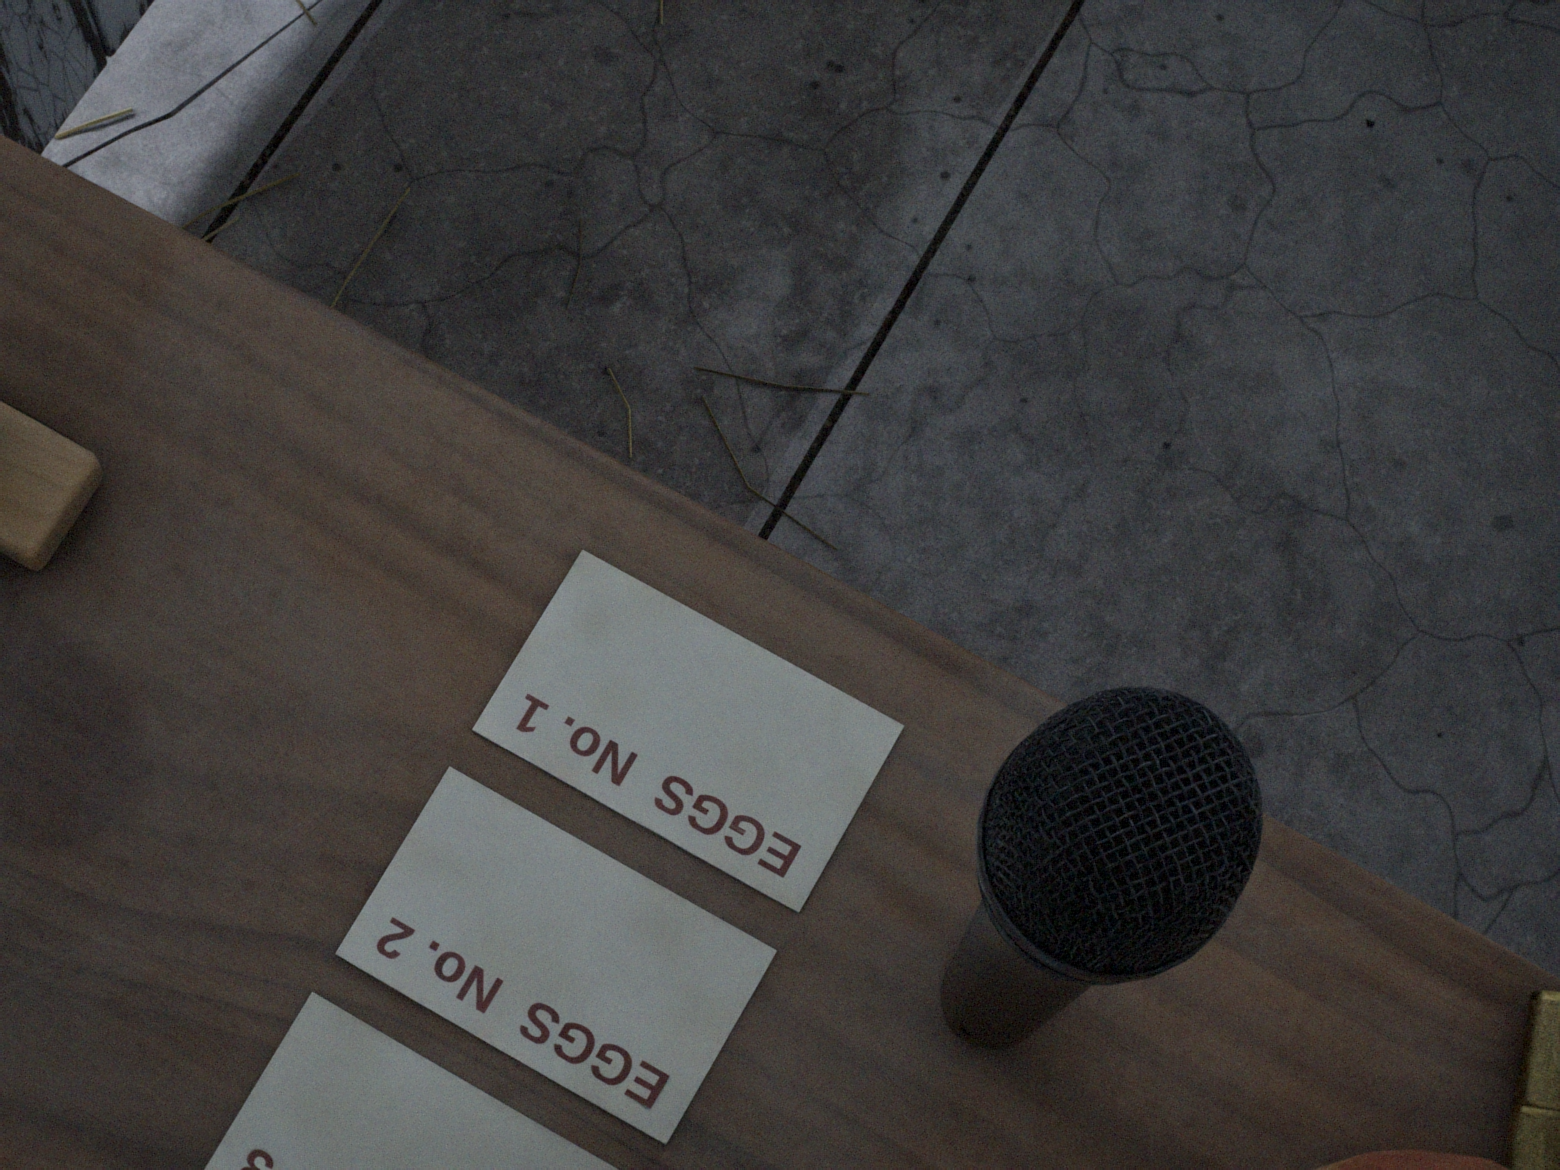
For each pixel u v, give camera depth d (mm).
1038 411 1553
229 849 591
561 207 1591
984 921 493
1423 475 1544
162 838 591
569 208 1591
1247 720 1498
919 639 606
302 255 1581
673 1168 570
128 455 618
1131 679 1505
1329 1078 577
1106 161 1603
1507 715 1500
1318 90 1621
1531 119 1618
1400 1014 581
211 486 616
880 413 1552
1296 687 1504
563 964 582
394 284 1576
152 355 626
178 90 1613
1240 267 1583
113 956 583
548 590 609
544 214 1590
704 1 1635
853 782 595
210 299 631
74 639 605
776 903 588
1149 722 409
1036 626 1513
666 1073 575
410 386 624
